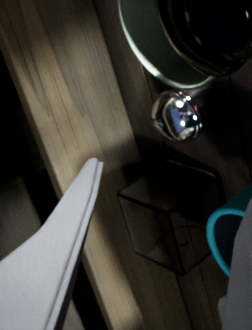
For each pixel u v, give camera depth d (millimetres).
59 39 608
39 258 90
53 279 87
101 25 638
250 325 108
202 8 315
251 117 540
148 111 651
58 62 612
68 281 88
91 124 652
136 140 697
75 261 92
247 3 306
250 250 116
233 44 319
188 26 326
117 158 684
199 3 315
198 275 743
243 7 306
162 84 611
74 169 649
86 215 104
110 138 672
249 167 576
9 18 570
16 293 83
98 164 120
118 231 704
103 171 674
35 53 594
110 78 657
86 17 624
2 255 729
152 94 631
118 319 730
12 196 723
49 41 602
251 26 311
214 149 600
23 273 87
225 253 469
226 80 540
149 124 662
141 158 708
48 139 622
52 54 606
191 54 341
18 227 736
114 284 716
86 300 864
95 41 636
